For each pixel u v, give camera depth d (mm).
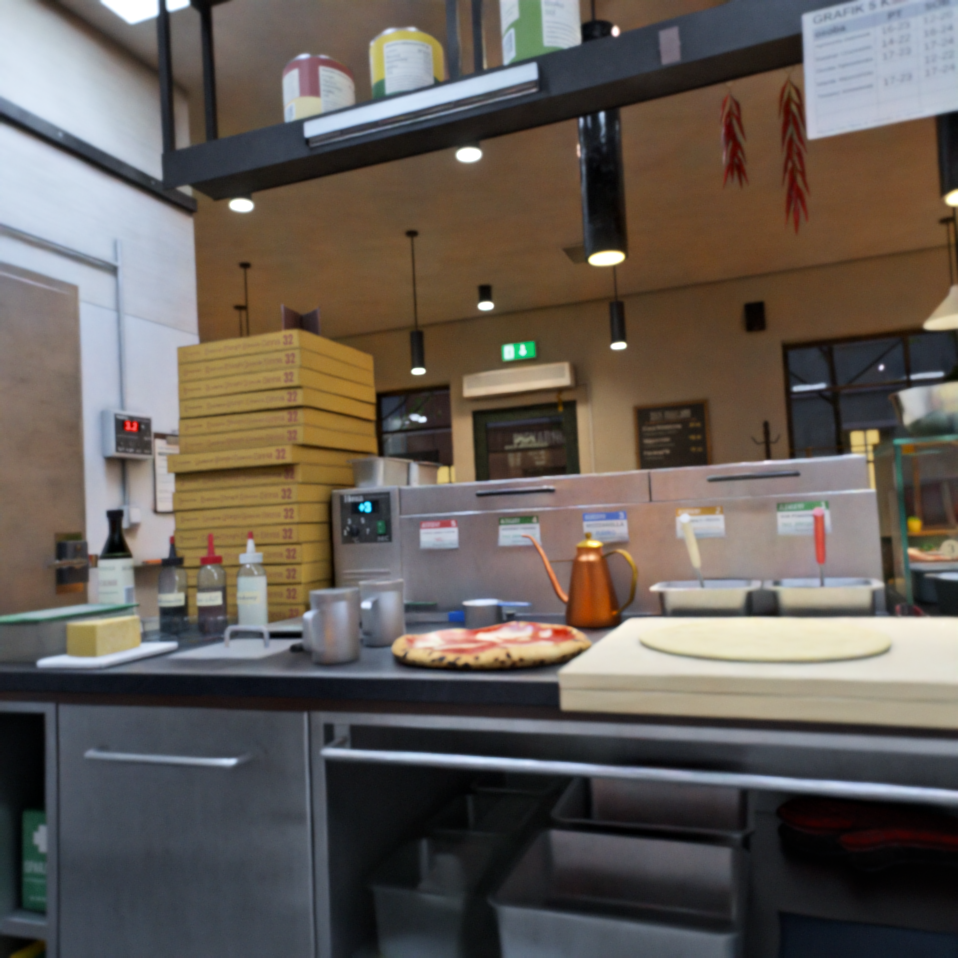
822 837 1378
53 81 2805
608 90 1590
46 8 2805
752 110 3841
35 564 2545
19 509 2505
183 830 1168
